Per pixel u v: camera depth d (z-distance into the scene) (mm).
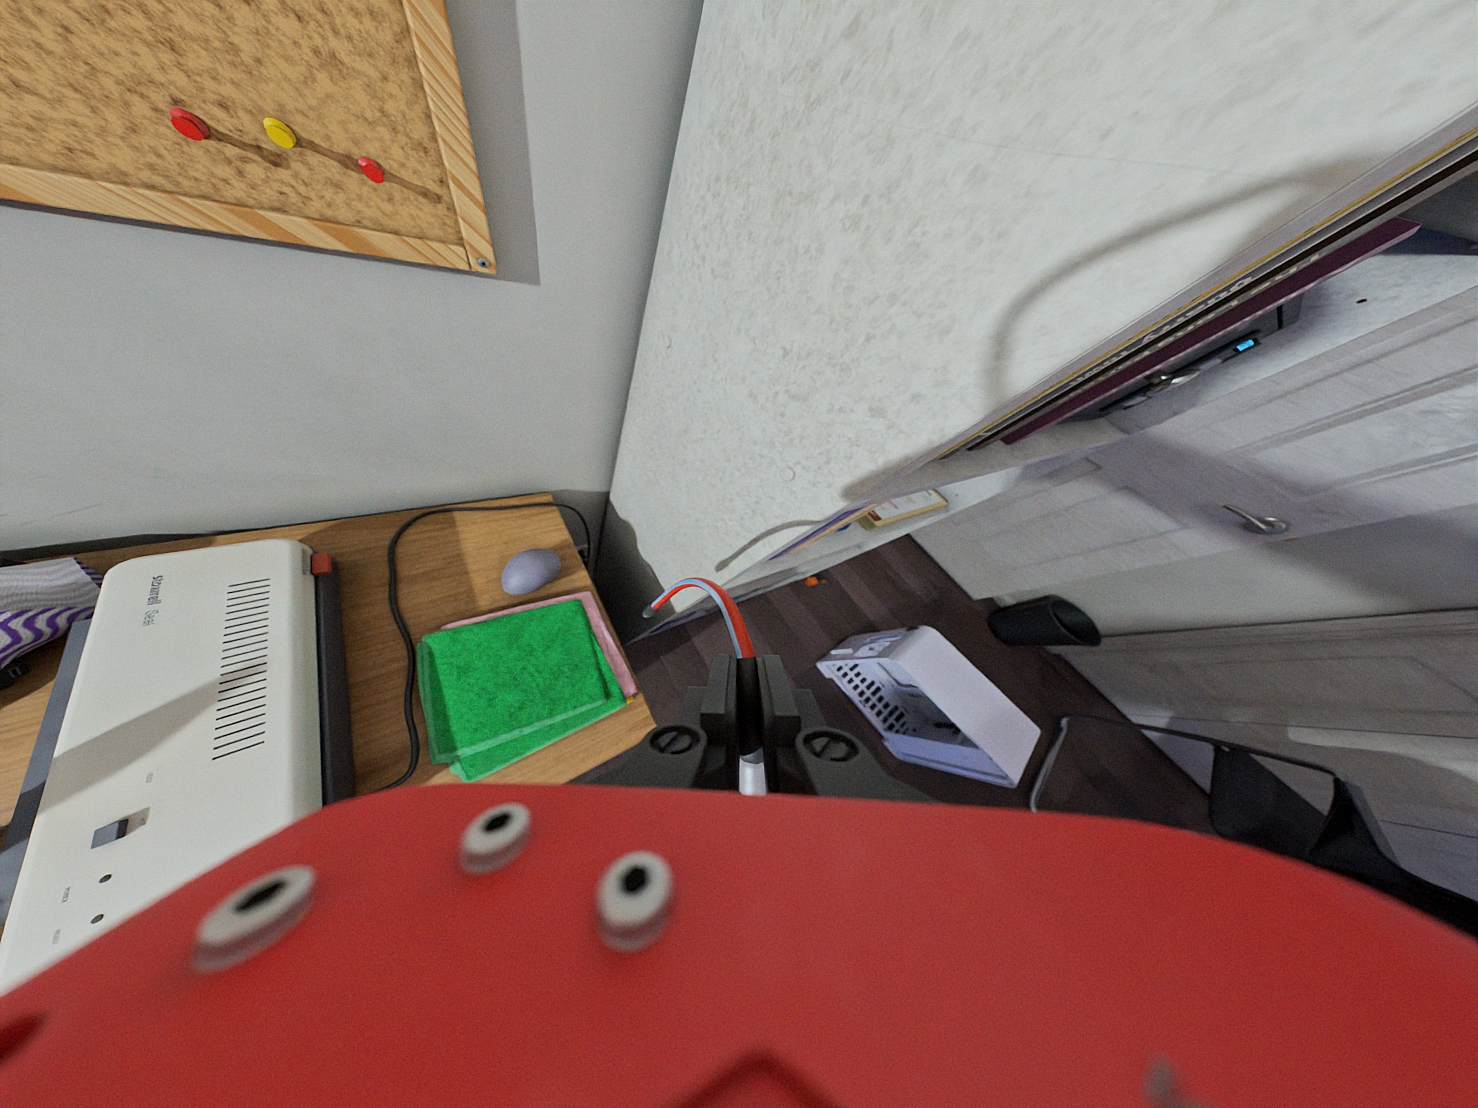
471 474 440
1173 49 76
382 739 302
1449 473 761
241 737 236
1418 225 183
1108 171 87
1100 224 91
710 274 220
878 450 163
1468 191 293
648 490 440
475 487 468
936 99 109
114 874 191
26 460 247
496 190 207
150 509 319
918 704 1161
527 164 202
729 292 211
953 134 108
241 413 271
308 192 175
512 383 336
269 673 260
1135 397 460
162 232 176
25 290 177
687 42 182
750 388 223
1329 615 1017
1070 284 98
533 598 417
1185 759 1387
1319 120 66
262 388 260
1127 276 90
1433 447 768
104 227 168
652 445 384
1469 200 302
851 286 149
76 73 129
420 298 244
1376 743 1034
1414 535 885
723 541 317
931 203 118
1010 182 102
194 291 200
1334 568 988
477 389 328
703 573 378
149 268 186
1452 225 342
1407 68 60
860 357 156
